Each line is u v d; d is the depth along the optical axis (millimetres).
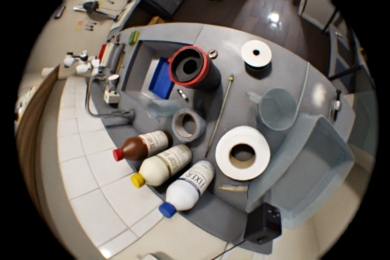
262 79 282
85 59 601
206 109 374
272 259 119
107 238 104
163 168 278
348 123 126
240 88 316
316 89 198
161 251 147
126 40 580
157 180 259
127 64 570
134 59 575
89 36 783
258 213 171
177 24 380
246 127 301
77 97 500
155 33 443
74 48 672
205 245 201
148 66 701
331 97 168
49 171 100
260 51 235
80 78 784
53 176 106
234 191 360
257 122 306
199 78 230
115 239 116
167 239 190
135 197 268
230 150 324
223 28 302
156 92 693
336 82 386
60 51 449
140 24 1396
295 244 153
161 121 471
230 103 336
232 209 351
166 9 1138
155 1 894
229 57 315
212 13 1080
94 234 88
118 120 550
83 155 262
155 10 1175
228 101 338
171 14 1287
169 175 294
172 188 243
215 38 323
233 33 291
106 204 190
